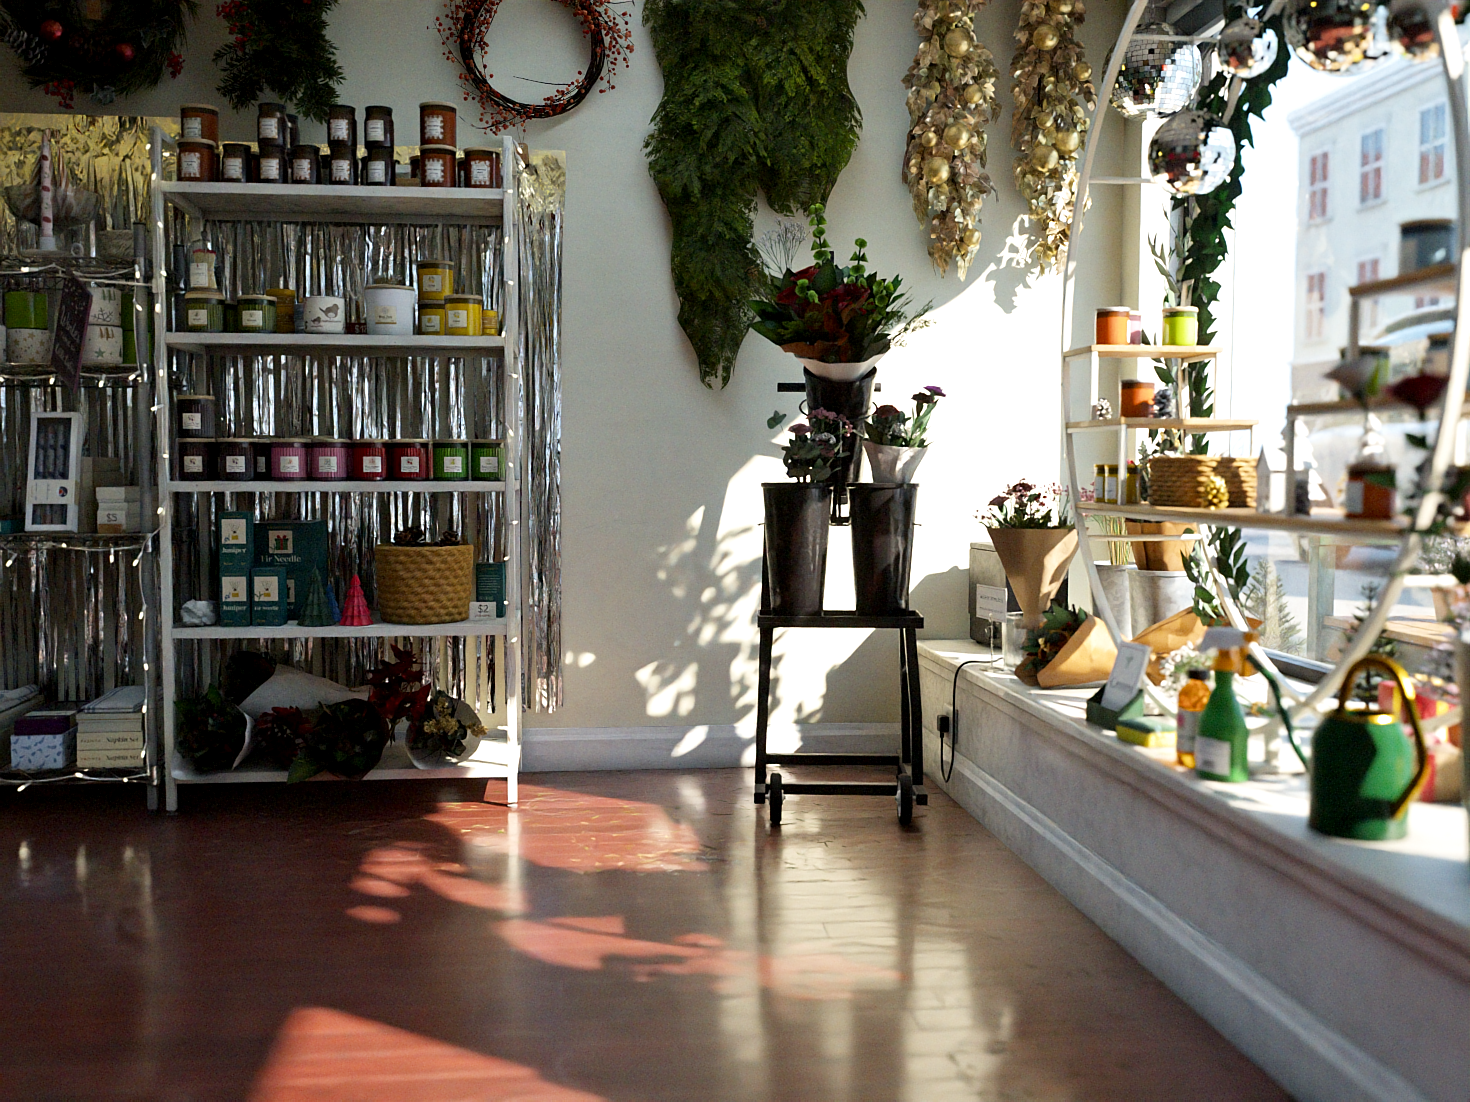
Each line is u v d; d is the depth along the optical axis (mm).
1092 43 3725
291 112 3518
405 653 3238
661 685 3710
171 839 3004
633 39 3597
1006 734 3010
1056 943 2360
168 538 3166
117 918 2481
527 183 3582
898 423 3115
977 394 3752
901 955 2301
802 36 3569
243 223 3523
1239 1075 1850
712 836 3036
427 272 3323
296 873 2756
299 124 3522
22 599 3512
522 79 3573
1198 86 3605
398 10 3530
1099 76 3733
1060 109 3623
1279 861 1831
